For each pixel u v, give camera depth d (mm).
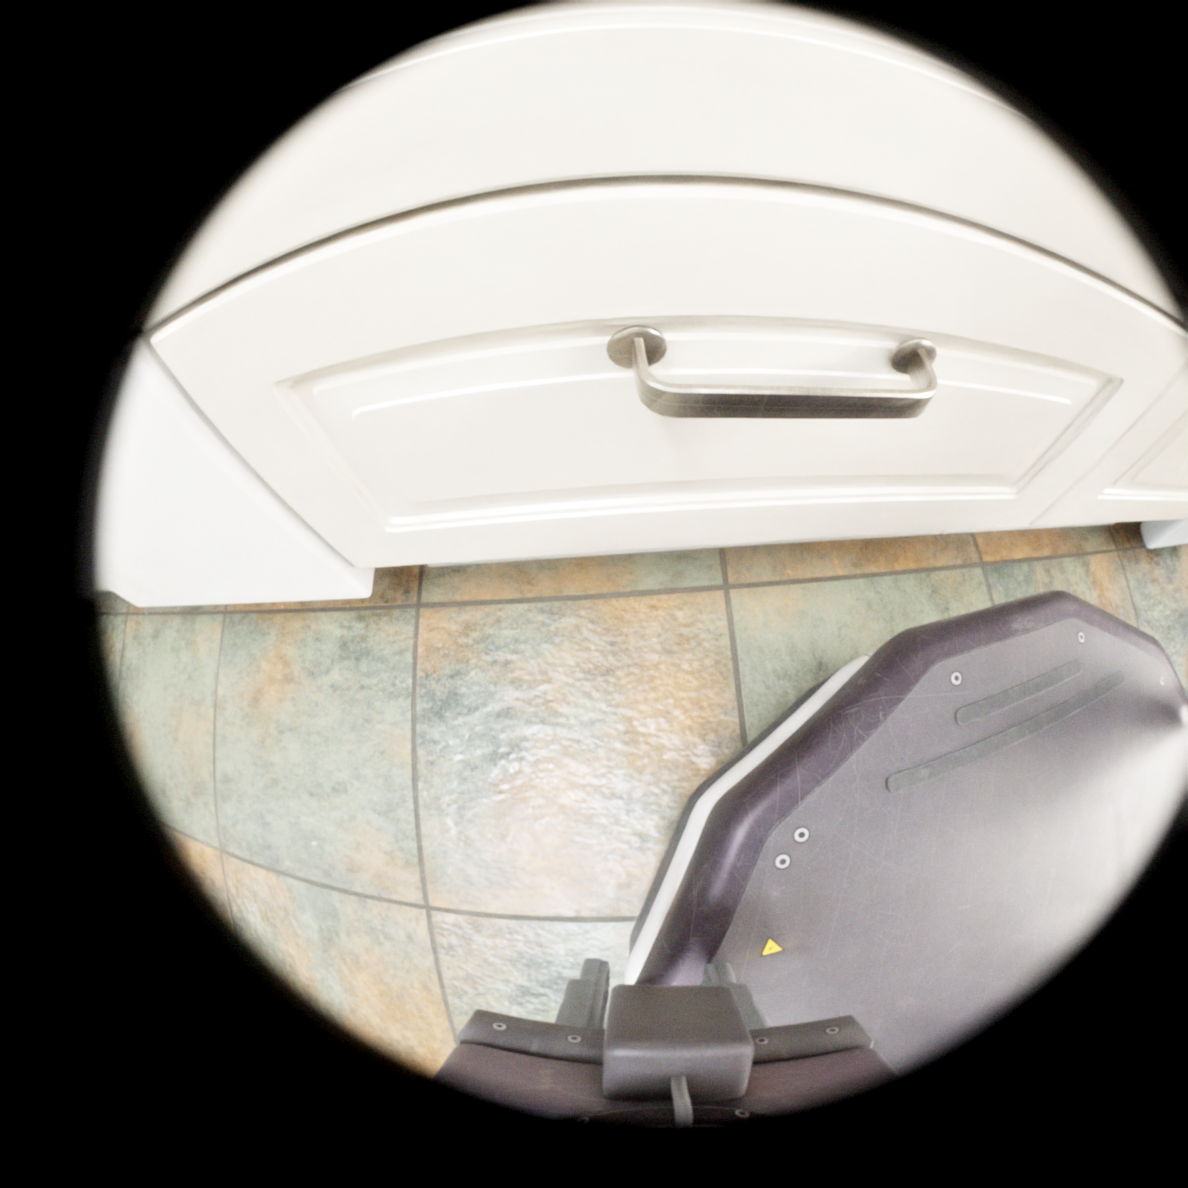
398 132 95
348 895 380
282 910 354
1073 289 155
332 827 412
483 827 431
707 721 484
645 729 479
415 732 467
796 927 190
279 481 246
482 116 98
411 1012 325
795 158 122
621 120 108
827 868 203
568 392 224
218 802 396
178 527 254
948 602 539
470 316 175
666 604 531
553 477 286
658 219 145
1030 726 227
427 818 430
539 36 75
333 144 89
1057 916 176
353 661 491
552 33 75
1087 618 257
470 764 457
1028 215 125
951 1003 161
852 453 286
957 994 163
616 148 118
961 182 120
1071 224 122
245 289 127
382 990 332
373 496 290
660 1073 63
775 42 81
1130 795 203
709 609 530
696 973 181
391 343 178
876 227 146
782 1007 170
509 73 86
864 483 326
